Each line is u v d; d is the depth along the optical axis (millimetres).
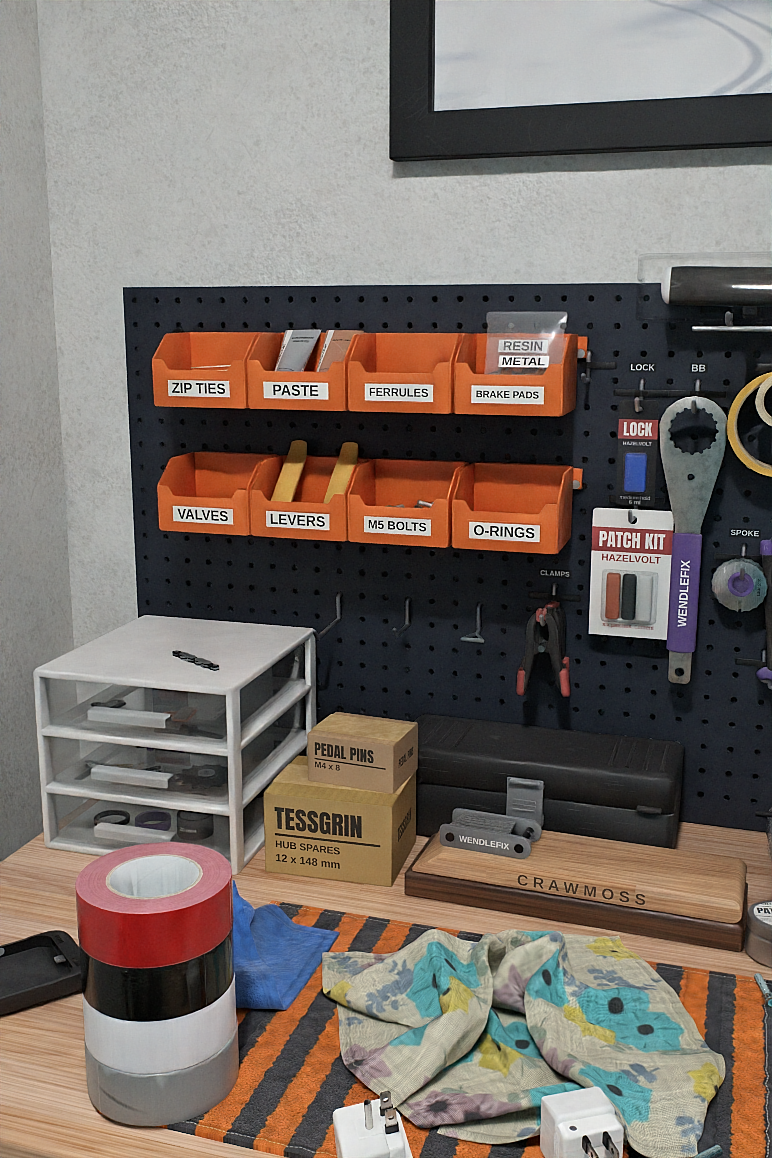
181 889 758
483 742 1120
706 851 1095
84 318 1278
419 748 1106
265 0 1147
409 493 1163
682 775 1148
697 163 1058
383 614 1210
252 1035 804
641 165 1073
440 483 1150
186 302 1205
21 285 1227
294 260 1192
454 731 1150
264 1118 720
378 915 975
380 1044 782
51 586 1317
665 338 1069
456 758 1093
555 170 1097
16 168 1206
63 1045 799
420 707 1218
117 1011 699
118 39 1201
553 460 1123
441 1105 717
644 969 884
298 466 1172
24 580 1266
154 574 1283
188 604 1312
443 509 1072
